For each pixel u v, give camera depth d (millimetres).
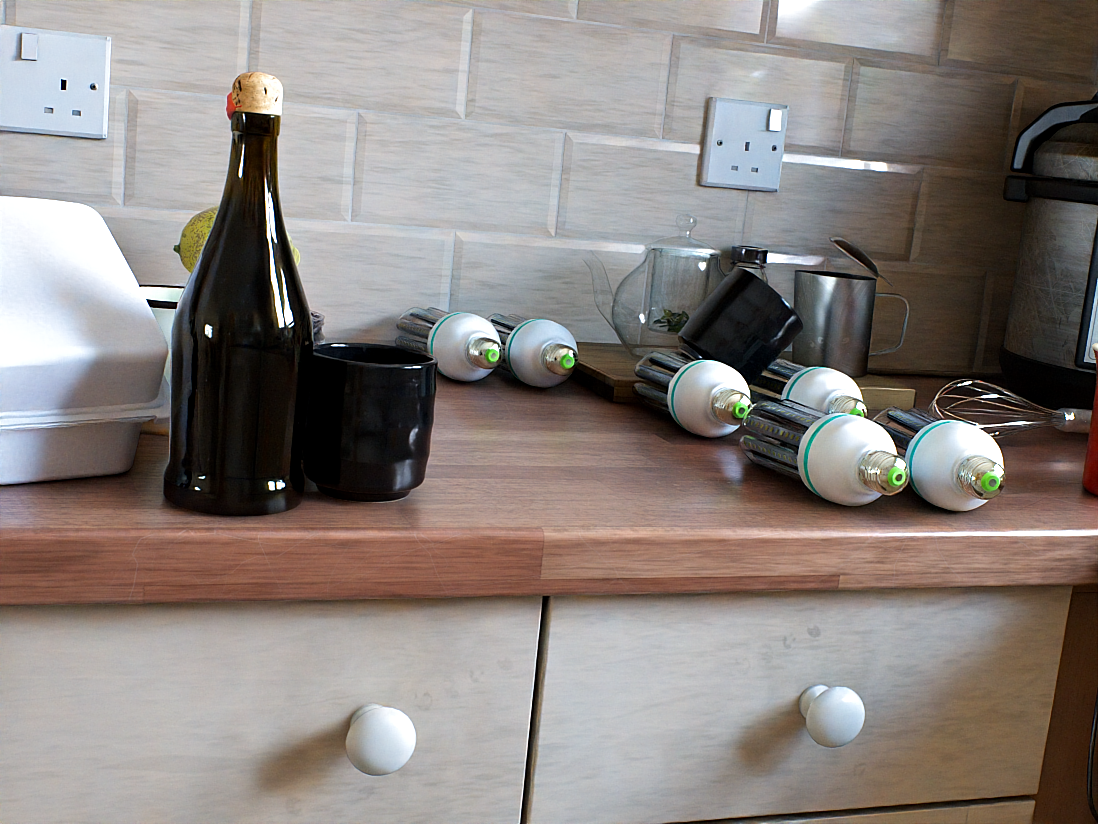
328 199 1372
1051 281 1444
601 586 882
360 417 861
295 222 1368
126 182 1310
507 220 1435
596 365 1342
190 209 1334
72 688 807
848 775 998
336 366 859
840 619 969
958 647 1007
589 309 1483
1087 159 1404
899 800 1017
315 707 858
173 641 821
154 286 1054
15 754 804
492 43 1393
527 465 1020
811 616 961
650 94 1457
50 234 874
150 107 1302
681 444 1140
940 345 1633
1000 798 1057
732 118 1482
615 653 917
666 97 1466
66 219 892
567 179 1447
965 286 1628
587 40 1424
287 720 853
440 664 879
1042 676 1037
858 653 980
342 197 1376
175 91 1309
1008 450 1248
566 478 994
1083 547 1000
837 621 969
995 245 1630
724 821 980
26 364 801
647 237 1489
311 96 1347
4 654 791
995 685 1025
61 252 868
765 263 1498
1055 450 1270
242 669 838
